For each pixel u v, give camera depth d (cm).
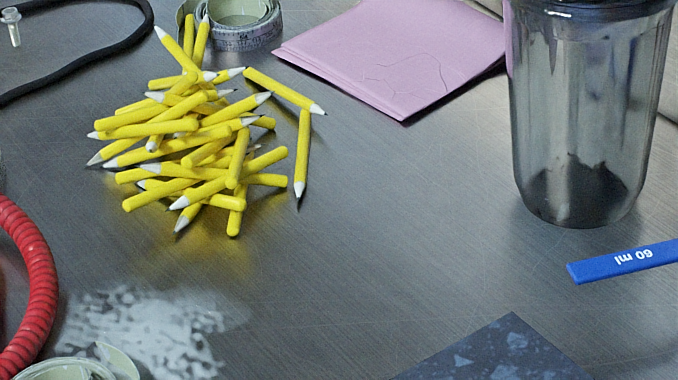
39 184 79.4
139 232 75.3
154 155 78.8
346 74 85.8
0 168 79.0
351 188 77.4
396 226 74.5
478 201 75.8
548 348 65.9
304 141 80.1
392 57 87.1
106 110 85.2
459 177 77.6
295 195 77.2
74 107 85.7
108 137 79.6
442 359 65.8
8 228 73.7
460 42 87.2
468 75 85.0
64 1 96.6
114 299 71.0
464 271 71.2
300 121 82.0
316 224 75.0
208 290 71.2
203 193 74.0
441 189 76.9
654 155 78.3
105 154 79.8
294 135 81.8
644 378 64.4
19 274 73.0
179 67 88.7
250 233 74.7
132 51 90.6
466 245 72.9
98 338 68.7
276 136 81.9
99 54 89.7
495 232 73.6
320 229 74.6
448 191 76.7
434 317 68.6
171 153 81.1
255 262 72.8
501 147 79.7
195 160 74.8
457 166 78.5
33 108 85.8
